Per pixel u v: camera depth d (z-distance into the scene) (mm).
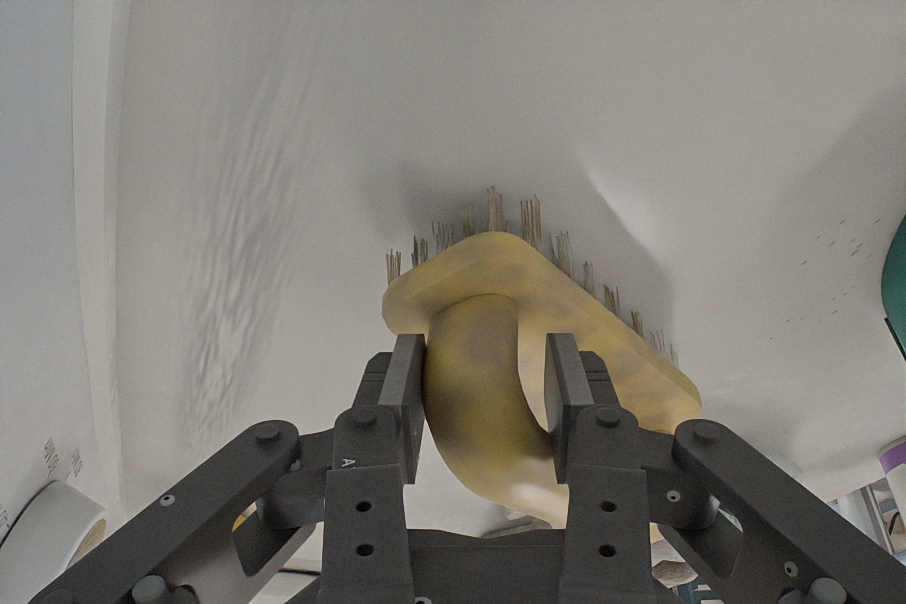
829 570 75
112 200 164
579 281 211
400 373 134
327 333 231
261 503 110
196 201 172
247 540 110
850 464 400
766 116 154
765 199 180
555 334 151
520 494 142
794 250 201
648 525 80
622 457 103
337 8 127
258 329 227
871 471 421
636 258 202
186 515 89
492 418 134
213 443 313
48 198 121
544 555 83
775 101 150
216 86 141
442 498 395
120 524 397
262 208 176
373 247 192
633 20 132
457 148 161
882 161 167
